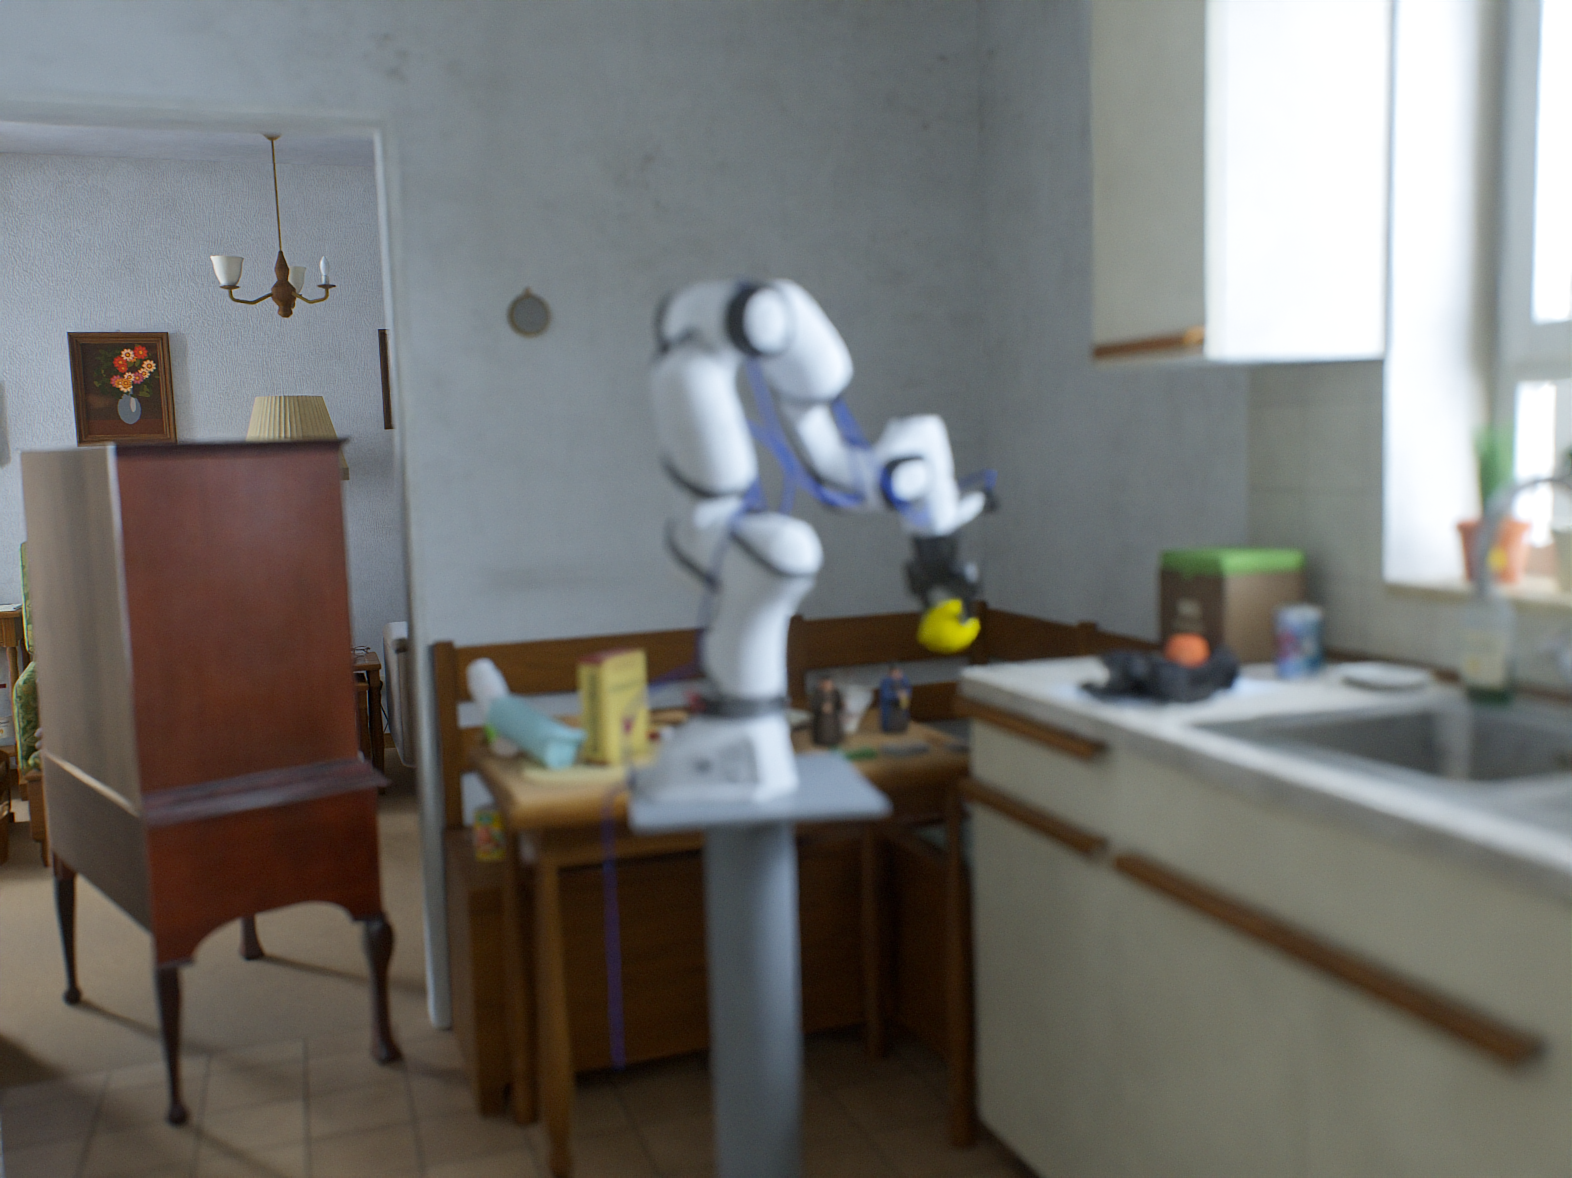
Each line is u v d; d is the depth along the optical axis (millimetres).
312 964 3735
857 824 2534
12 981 3704
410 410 3141
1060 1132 2274
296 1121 2856
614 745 2486
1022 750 2307
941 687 3592
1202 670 2035
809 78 3385
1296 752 1752
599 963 2889
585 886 2865
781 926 2045
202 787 2866
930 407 3559
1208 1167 1897
